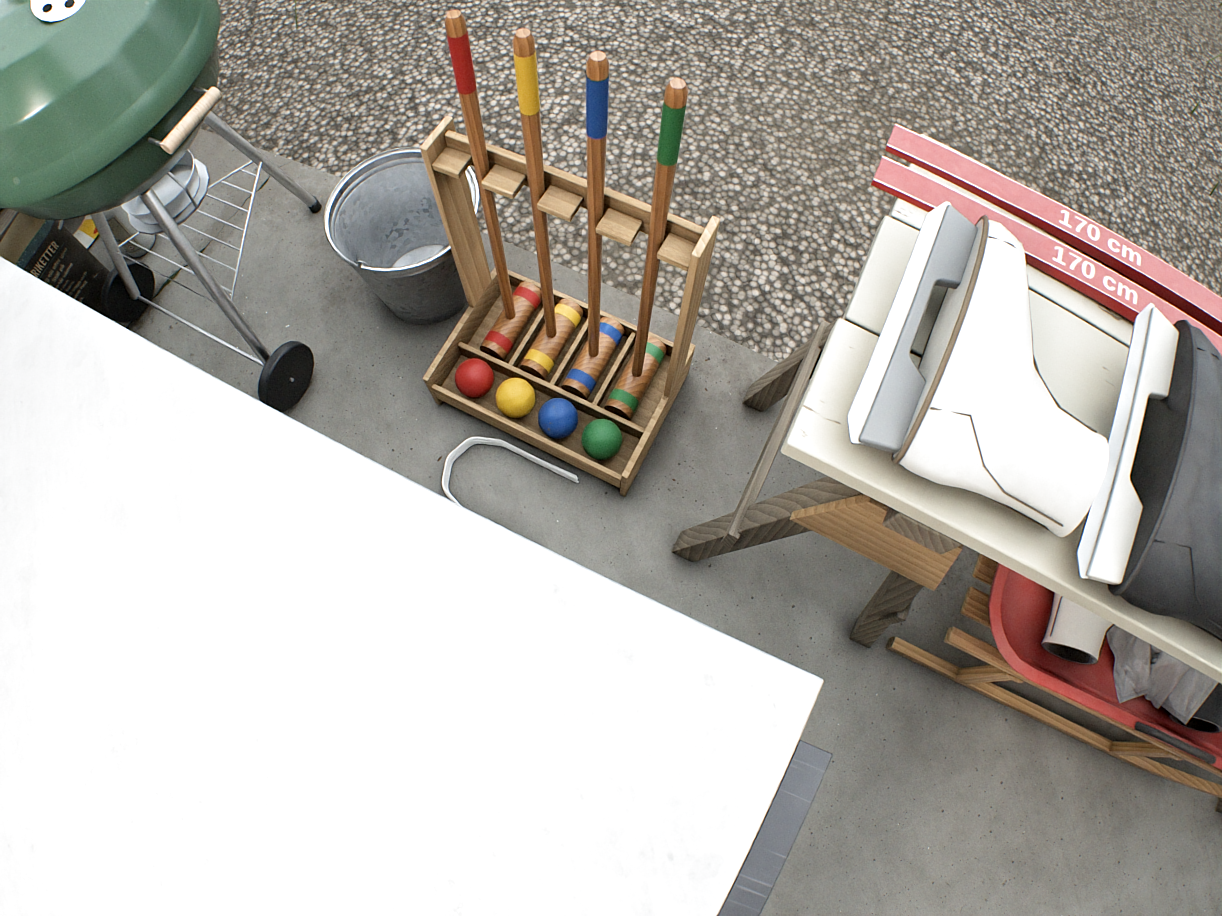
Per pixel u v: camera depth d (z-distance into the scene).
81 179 0.759
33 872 0.462
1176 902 1.088
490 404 1.351
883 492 0.604
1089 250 0.676
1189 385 0.531
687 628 0.542
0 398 0.598
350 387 1.418
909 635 1.276
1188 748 0.824
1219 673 0.551
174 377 0.603
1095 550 0.542
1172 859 1.119
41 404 0.595
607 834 0.495
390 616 0.542
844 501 0.722
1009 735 1.215
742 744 0.515
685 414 1.405
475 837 0.493
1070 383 0.636
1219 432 0.512
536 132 0.814
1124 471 0.552
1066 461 0.530
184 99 0.822
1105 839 1.143
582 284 1.491
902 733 1.222
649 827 0.497
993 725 1.222
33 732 0.501
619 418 1.301
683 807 0.501
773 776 0.508
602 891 0.482
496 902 0.478
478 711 0.522
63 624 0.532
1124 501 0.547
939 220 0.619
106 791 0.490
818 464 0.620
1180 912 1.080
